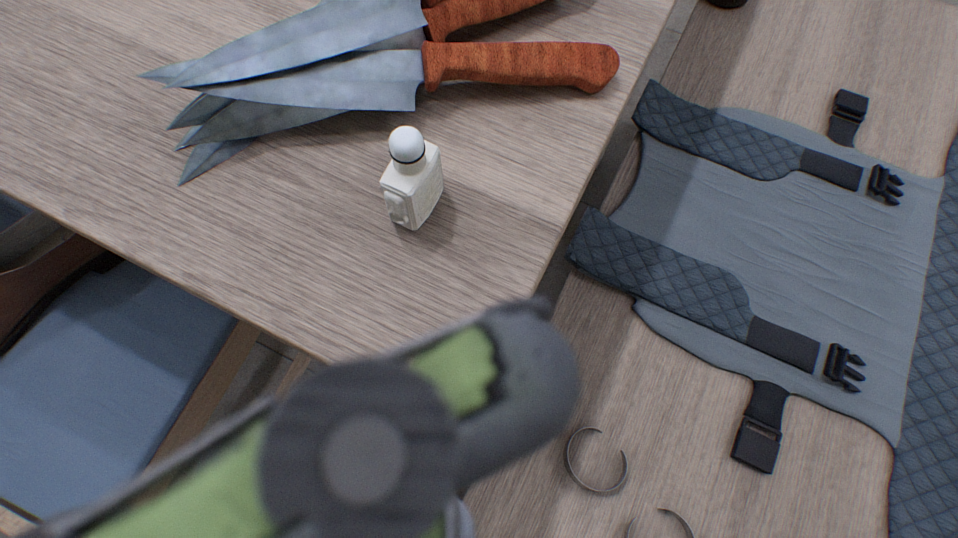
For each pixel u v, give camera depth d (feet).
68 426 1.708
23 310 1.783
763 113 2.237
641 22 1.148
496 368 0.171
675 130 2.154
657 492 1.643
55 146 1.021
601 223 1.944
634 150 2.163
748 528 1.601
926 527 1.581
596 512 1.620
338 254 0.925
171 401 1.744
